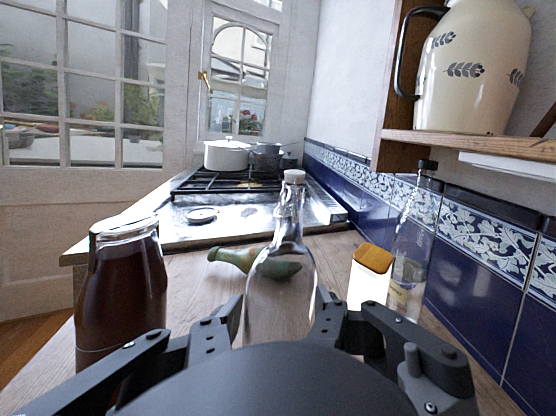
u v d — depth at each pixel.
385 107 0.364
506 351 0.282
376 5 0.701
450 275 0.367
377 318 0.089
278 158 1.150
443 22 0.266
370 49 0.716
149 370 0.073
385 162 0.383
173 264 0.431
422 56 0.300
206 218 0.598
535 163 0.167
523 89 0.294
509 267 0.287
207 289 0.381
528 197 0.280
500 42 0.225
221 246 0.521
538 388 0.250
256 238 0.559
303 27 1.372
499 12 0.225
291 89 1.402
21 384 0.226
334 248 0.569
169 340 0.084
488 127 0.242
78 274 0.405
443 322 0.373
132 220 0.223
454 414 0.054
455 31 0.246
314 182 1.058
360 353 0.092
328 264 0.497
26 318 0.994
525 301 0.268
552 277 0.246
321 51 1.294
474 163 0.213
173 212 0.629
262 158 1.097
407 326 0.081
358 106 0.766
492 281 0.305
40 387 0.226
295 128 1.459
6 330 0.934
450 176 0.391
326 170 1.014
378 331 0.095
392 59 0.356
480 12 0.232
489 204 0.311
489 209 0.310
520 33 0.226
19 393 0.219
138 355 0.068
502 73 0.228
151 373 0.073
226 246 0.526
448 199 0.382
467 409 0.055
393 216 0.523
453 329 0.354
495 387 0.284
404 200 0.490
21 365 0.823
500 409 0.260
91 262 0.197
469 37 0.235
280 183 0.997
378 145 0.375
